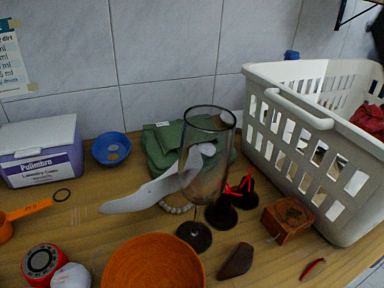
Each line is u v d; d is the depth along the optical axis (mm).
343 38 681
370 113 459
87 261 301
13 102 427
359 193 258
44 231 333
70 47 416
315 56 679
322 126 255
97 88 485
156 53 490
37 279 250
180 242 282
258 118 418
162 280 280
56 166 398
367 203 251
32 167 382
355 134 239
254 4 507
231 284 285
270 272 298
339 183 284
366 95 594
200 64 547
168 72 527
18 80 406
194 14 471
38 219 350
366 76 582
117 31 434
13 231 324
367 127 452
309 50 655
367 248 323
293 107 282
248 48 572
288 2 535
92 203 385
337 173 387
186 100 591
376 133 454
